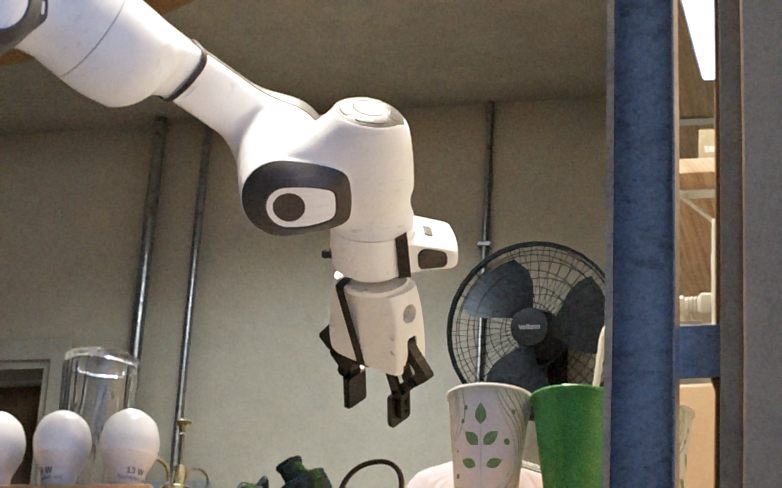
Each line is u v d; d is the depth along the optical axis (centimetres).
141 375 553.0
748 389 149.8
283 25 523.5
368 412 531.9
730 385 151.0
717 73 169.8
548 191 542.6
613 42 169.7
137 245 568.7
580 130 547.0
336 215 209.6
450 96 554.4
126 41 198.9
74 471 200.9
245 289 554.8
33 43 197.6
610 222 163.8
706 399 224.4
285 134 212.4
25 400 572.4
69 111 576.7
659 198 166.2
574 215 538.0
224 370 547.2
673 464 154.8
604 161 541.7
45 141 590.0
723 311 153.4
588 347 503.2
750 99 158.6
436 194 550.8
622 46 172.4
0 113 580.4
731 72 160.7
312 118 219.1
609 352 159.6
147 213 564.5
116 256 569.1
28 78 559.1
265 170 208.2
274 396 540.5
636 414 159.8
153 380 551.5
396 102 559.7
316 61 540.5
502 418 185.2
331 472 528.2
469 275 511.1
